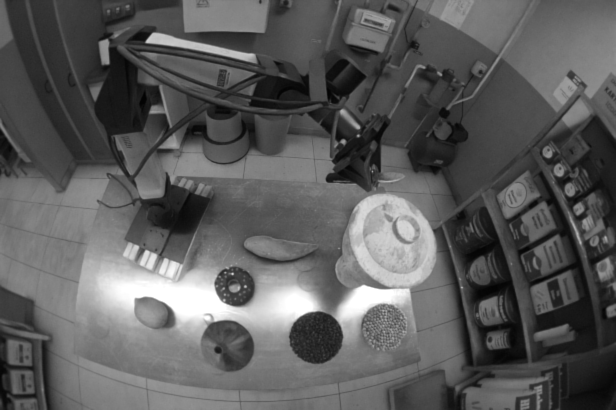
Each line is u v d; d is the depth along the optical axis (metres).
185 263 0.515
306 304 0.538
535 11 0.879
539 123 1.173
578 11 0.483
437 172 2.281
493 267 1.243
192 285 0.492
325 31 1.314
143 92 0.249
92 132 1.150
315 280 0.578
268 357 0.445
